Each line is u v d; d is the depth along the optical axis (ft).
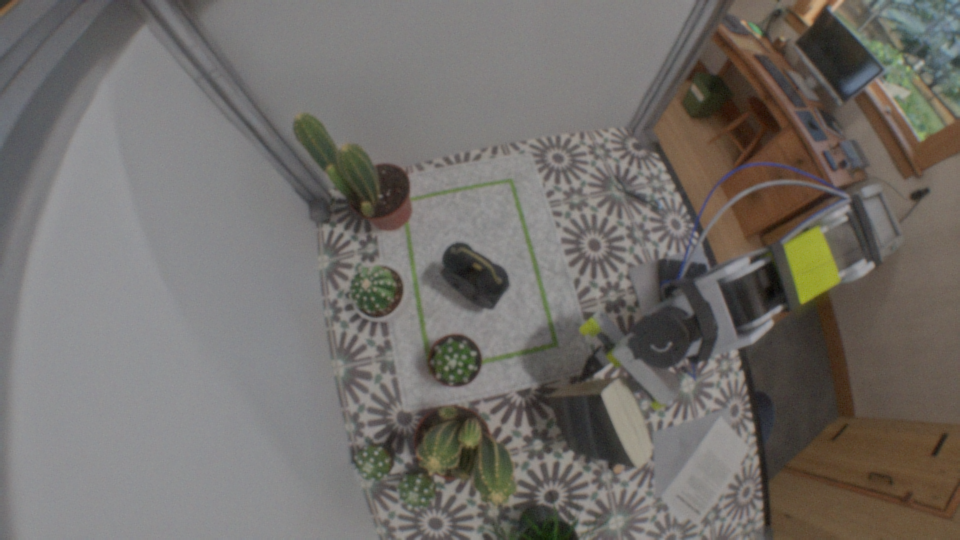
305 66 1.126
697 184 5.410
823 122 3.060
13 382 0.178
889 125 2.142
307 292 1.683
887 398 2.718
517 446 1.619
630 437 1.002
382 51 1.201
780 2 3.140
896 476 1.623
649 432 1.612
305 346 1.499
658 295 1.818
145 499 0.369
